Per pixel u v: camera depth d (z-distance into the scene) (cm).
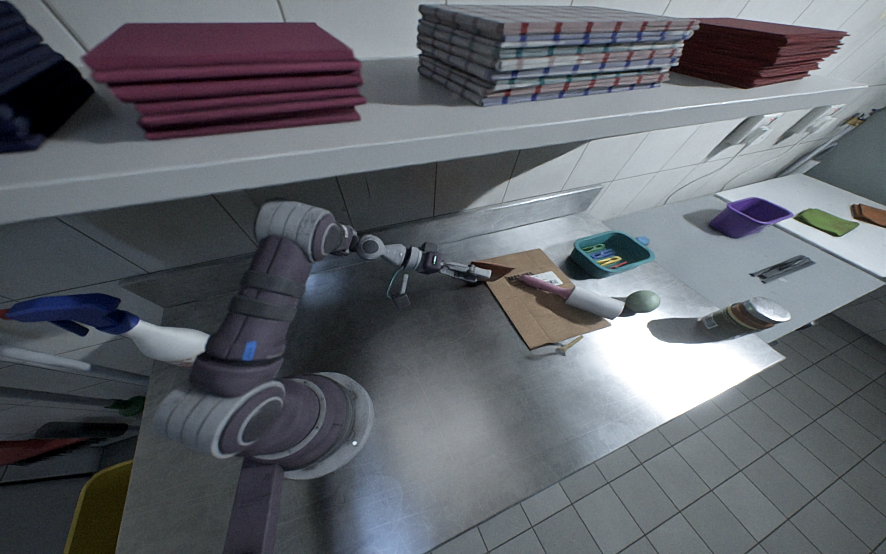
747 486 109.8
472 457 40.3
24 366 57.2
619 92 27.3
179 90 14.8
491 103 22.8
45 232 37.2
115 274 46.5
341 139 17.7
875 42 66.2
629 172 76.5
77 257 41.7
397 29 32.2
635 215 91.2
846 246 84.6
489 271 42.4
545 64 21.3
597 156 65.5
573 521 100.8
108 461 107.3
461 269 41.1
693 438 120.6
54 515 89.1
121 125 17.8
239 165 15.7
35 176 13.5
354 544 33.8
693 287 70.8
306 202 47.8
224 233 47.2
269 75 15.9
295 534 34.2
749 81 29.8
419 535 34.5
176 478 37.4
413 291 60.3
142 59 13.5
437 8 23.0
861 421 128.1
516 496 37.5
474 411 44.5
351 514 35.6
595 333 55.0
